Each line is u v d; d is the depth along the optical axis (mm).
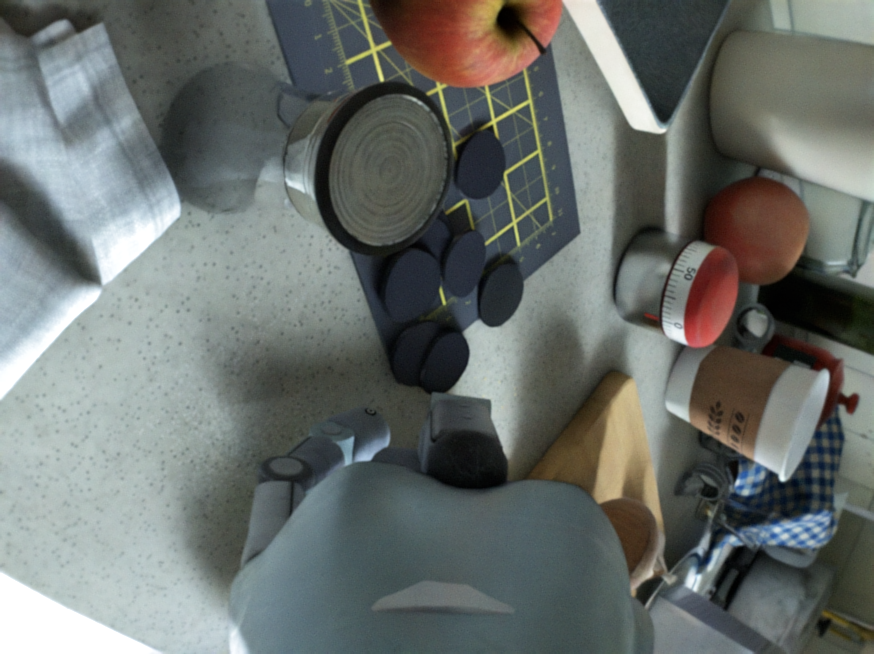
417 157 158
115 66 169
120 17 166
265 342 241
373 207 154
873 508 939
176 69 184
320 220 146
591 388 421
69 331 186
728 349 495
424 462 133
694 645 621
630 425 444
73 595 209
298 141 148
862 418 799
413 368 289
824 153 374
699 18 328
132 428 211
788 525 719
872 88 335
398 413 302
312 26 208
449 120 264
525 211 315
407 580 98
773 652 606
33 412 184
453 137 269
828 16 436
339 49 219
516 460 385
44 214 155
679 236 390
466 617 92
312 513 112
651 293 380
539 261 335
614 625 100
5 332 148
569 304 372
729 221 428
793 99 375
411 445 315
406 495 112
